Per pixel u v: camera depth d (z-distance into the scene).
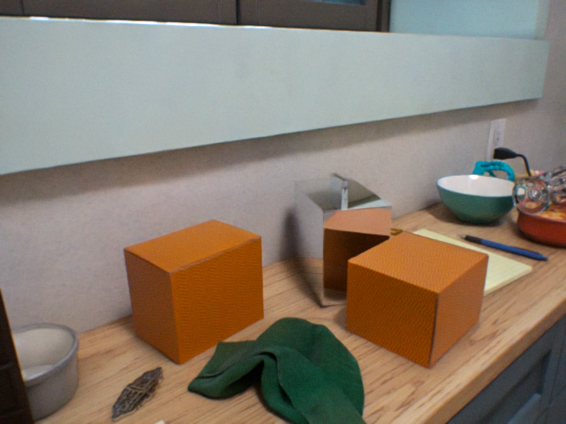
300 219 0.624
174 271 0.423
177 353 0.448
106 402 0.404
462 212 0.809
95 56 0.435
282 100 0.596
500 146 1.072
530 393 0.610
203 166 0.565
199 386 0.414
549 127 1.250
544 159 1.282
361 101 0.696
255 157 0.614
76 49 0.423
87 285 0.505
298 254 0.654
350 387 0.414
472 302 0.488
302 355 0.433
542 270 0.646
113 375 0.439
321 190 0.594
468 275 0.462
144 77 0.470
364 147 0.757
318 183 0.628
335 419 0.369
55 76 0.417
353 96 0.681
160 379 0.429
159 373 0.440
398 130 0.807
